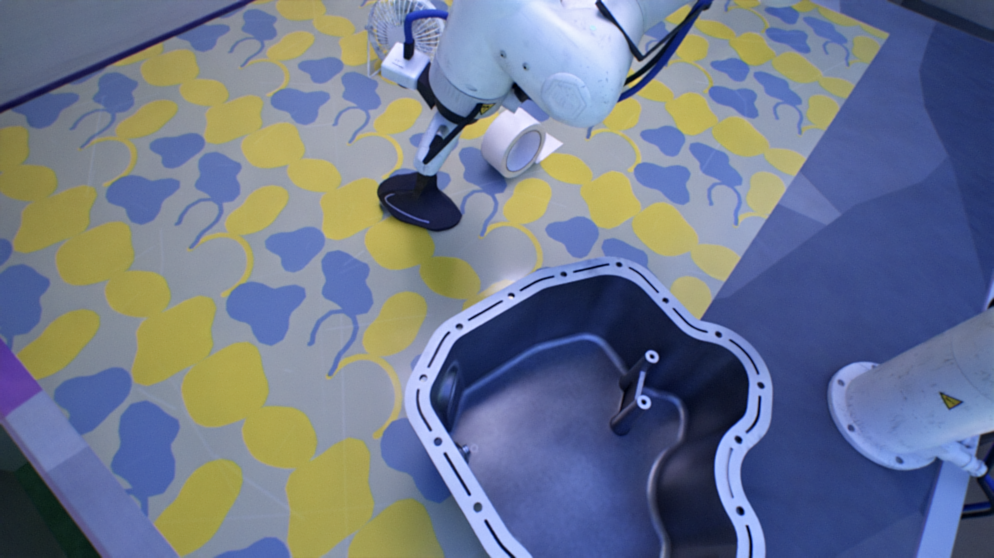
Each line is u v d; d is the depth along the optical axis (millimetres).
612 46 352
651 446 524
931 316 648
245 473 485
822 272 674
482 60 385
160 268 599
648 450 522
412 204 647
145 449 490
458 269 631
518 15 344
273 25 874
